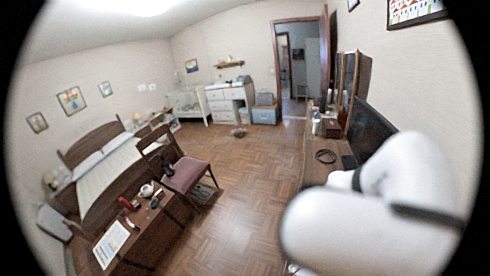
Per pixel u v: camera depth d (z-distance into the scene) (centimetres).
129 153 160.9
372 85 60.0
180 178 120.1
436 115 18.0
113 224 73.9
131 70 222.9
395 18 25.6
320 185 11.7
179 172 128.6
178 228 107.2
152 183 107.4
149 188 101.9
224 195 152.5
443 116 15.5
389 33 33.6
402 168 7.2
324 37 135.3
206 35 254.7
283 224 10.5
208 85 303.4
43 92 79.5
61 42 69.6
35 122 73.8
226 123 318.2
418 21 15.9
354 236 5.9
